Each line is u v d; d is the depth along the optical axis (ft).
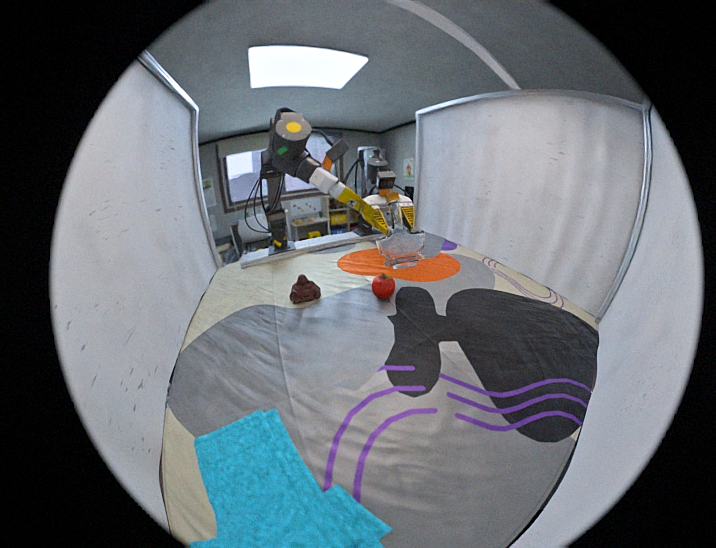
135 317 0.490
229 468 0.370
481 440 0.578
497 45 1.161
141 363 0.437
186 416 0.507
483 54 0.676
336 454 0.571
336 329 1.286
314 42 1.638
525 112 1.185
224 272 2.080
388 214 10.703
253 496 0.297
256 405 0.722
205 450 0.388
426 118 2.540
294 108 5.128
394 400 0.828
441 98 4.533
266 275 1.993
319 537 0.188
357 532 0.241
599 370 0.626
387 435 0.663
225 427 0.543
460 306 1.508
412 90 4.230
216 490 0.242
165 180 0.843
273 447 0.534
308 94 4.188
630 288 0.580
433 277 1.955
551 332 1.116
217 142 5.546
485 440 0.573
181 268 1.189
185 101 0.684
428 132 2.657
